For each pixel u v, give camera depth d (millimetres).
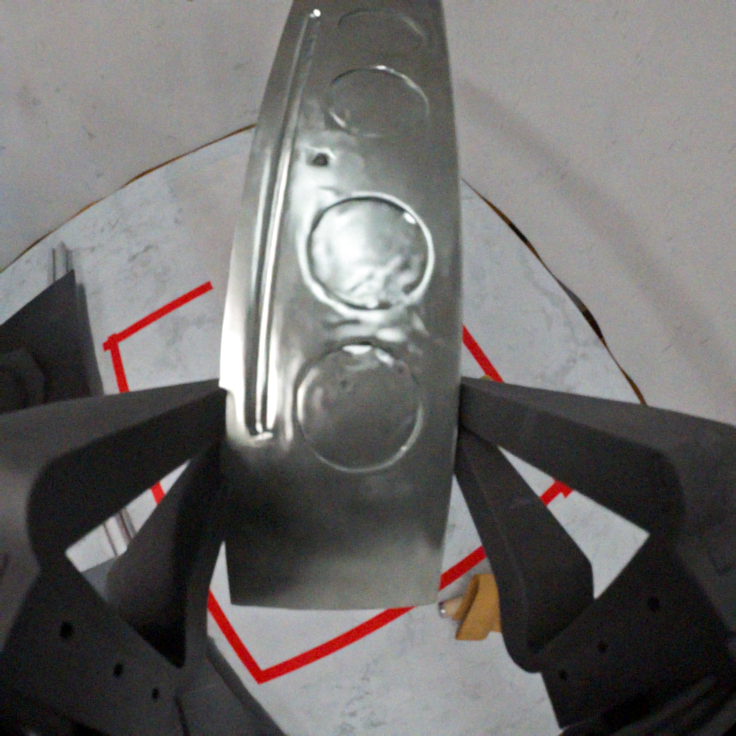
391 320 72
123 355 453
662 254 350
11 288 487
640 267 394
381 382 72
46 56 260
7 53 200
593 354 496
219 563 363
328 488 69
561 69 320
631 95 262
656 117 248
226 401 66
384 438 72
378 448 72
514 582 51
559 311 520
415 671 322
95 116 425
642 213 346
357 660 326
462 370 473
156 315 479
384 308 73
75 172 485
